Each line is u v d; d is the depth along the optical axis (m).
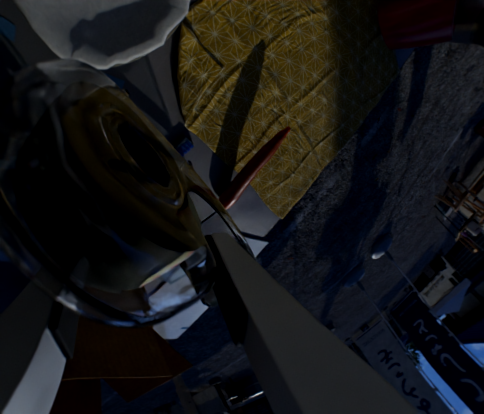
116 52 0.158
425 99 1.623
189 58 0.272
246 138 0.390
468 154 3.065
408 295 2.572
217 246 0.070
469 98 1.955
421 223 3.723
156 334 0.386
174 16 0.158
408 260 5.213
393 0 0.271
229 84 0.322
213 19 0.255
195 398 4.594
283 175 0.475
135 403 4.084
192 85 0.293
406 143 1.865
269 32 0.291
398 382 2.198
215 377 4.338
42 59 0.199
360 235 2.526
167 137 0.336
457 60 1.480
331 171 1.621
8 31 0.174
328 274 2.816
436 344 2.130
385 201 2.309
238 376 5.159
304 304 3.182
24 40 0.183
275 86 0.349
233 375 4.849
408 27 0.266
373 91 0.431
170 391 4.067
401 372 2.237
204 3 0.237
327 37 0.324
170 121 0.323
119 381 0.447
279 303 0.051
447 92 1.690
